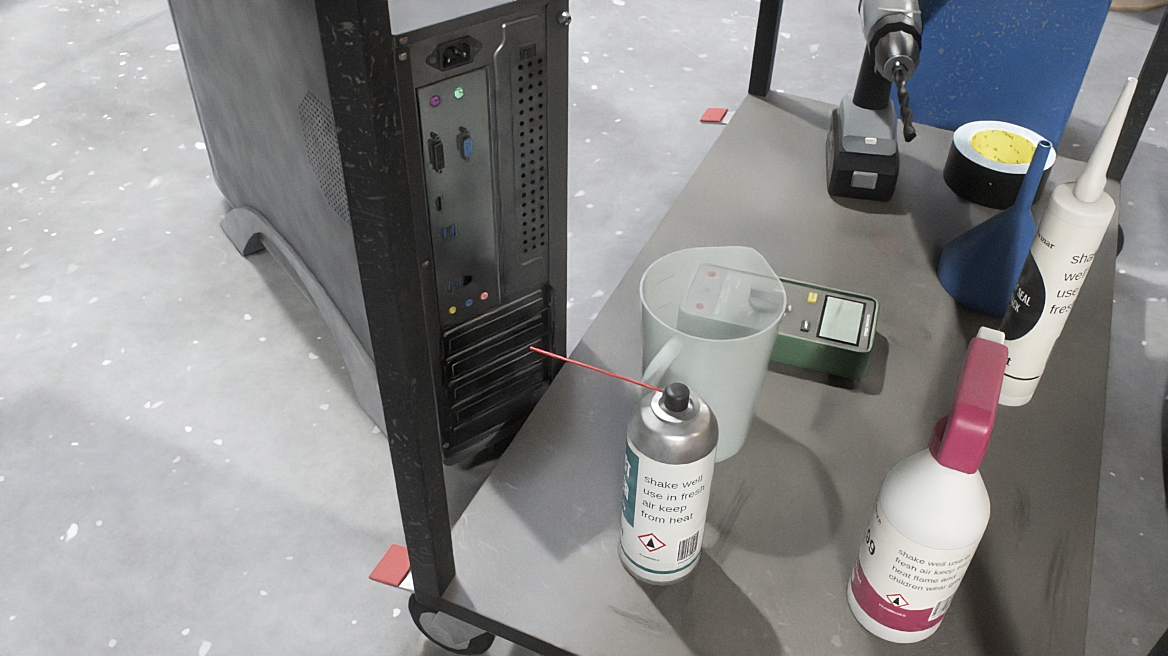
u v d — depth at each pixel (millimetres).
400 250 541
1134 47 1765
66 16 1789
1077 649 726
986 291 997
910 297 1027
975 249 1008
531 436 875
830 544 794
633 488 706
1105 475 1017
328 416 1062
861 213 1138
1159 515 979
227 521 957
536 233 886
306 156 954
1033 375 886
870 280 1047
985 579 771
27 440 1029
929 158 1229
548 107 810
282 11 848
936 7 1266
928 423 894
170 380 1098
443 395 931
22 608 880
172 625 871
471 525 803
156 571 913
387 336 580
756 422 892
